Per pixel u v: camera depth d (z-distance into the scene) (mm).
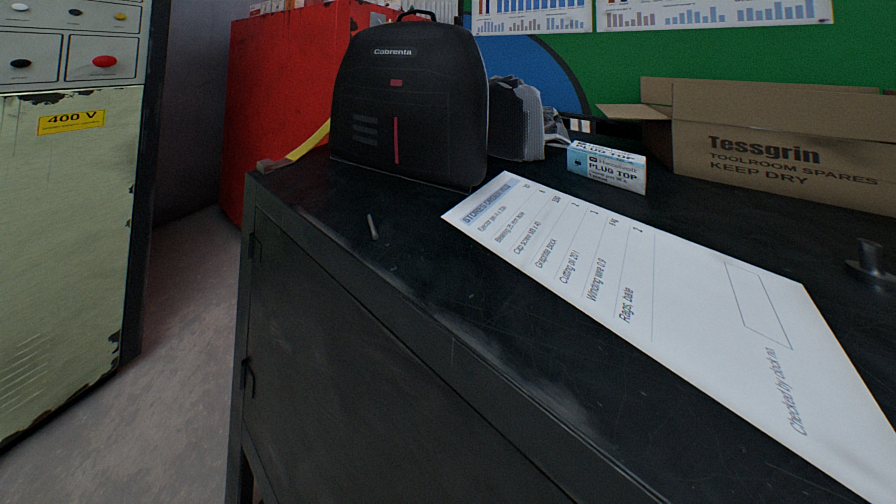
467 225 313
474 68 417
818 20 562
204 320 789
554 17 884
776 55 594
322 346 285
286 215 349
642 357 178
